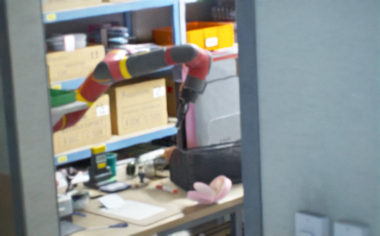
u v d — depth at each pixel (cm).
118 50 431.3
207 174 403.0
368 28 199.9
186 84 412.6
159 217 362.1
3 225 318.8
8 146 305.8
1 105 306.2
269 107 224.0
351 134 208.2
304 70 214.4
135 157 568.6
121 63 413.6
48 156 311.1
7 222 316.7
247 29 223.0
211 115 434.5
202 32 585.8
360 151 207.3
